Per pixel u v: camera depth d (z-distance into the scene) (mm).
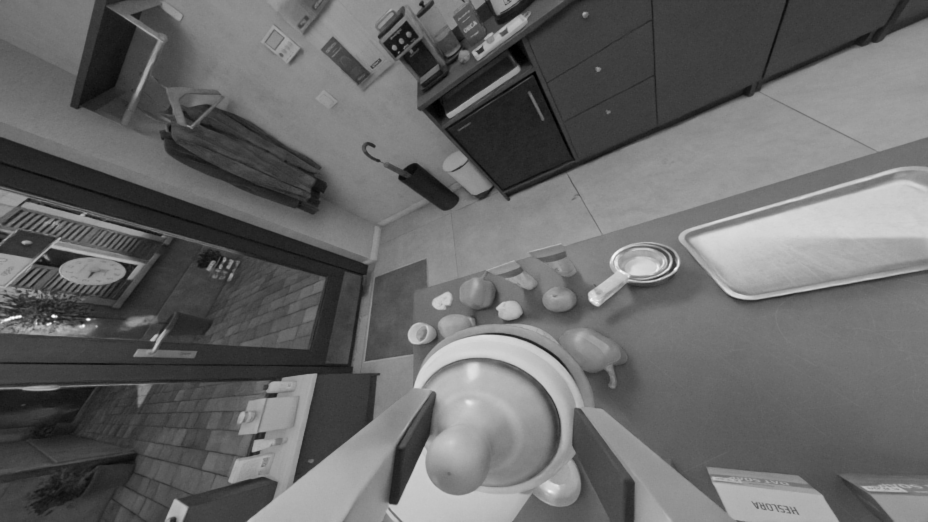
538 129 1324
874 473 249
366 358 1875
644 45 1012
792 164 1037
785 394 300
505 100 1176
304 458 1219
